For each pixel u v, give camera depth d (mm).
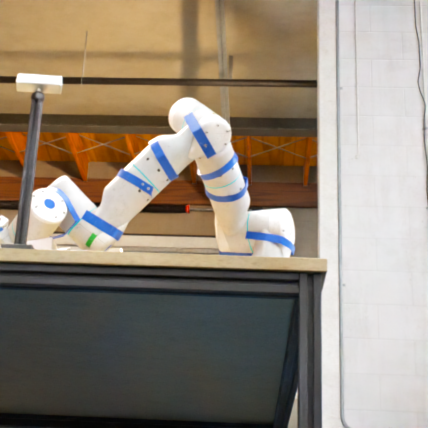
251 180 11531
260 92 9701
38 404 3290
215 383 2851
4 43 9098
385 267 6193
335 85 6697
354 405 5877
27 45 9110
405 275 6165
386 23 6872
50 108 10241
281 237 2825
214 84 8331
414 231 6273
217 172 2754
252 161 11585
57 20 8695
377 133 6552
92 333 2403
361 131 6565
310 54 9001
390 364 5957
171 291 1922
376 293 6132
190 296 2081
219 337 2376
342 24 6891
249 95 9768
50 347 2555
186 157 2621
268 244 2823
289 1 8245
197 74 9440
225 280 1909
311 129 10009
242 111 10085
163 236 11335
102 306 2184
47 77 2116
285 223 2845
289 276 1897
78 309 2215
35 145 2053
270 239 2827
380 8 6922
